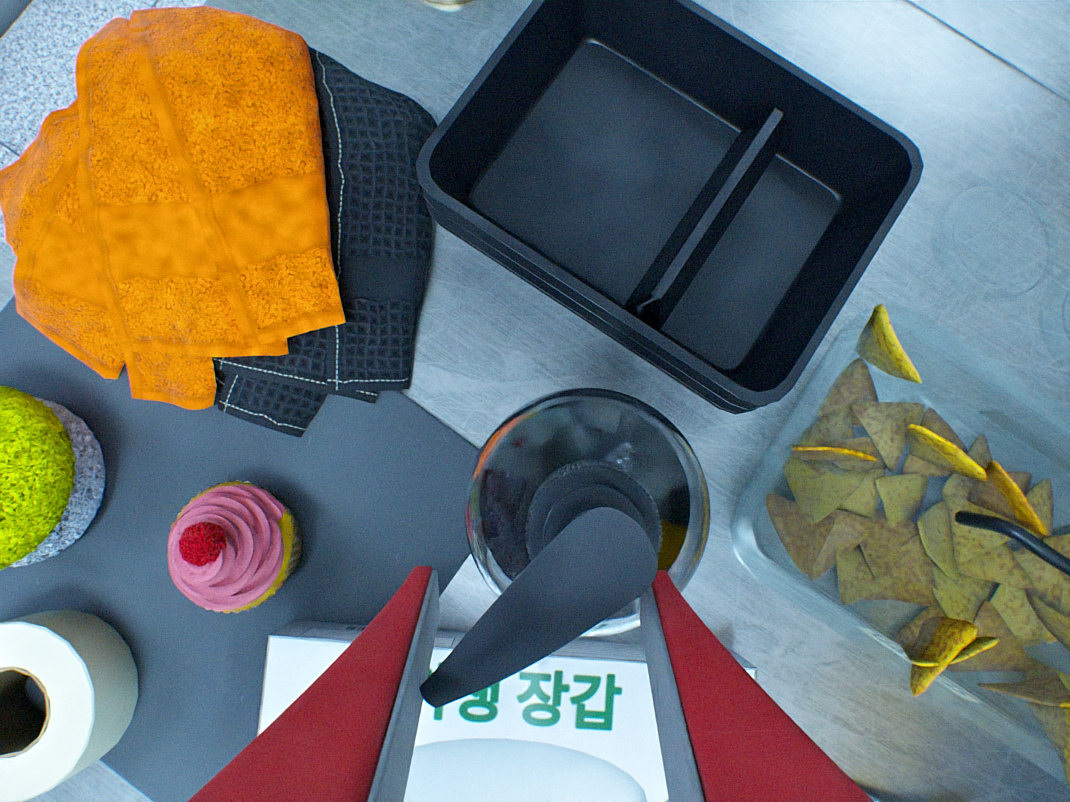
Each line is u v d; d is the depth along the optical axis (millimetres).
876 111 440
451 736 344
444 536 396
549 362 413
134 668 378
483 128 367
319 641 347
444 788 348
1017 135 441
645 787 345
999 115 442
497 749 352
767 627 397
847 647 397
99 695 344
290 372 387
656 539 156
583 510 152
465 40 438
